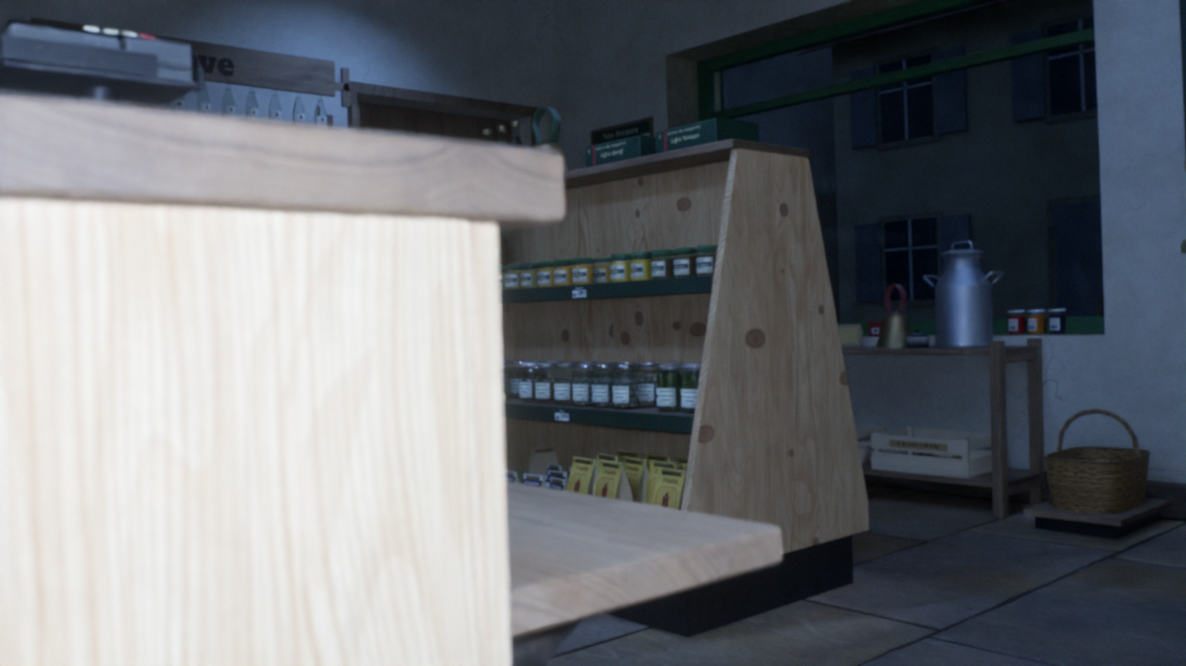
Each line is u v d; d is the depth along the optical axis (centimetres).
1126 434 395.6
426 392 46.6
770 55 558.6
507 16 630.7
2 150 33.9
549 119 651.4
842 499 300.7
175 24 496.9
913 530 381.1
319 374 43.1
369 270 44.8
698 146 280.2
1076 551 338.7
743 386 272.3
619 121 610.1
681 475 266.3
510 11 632.2
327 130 42.0
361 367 44.4
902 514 412.2
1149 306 388.1
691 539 63.2
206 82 506.9
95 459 37.2
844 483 301.4
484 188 47.0
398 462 45.6
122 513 37.8
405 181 44.3
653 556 59.1
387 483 45.2
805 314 290.3
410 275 46.1
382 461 45.0
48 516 36.1
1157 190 384.7
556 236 352.4
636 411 285.6
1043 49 443.1
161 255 38.9
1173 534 357.6
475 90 614.2
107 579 37.4
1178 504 381.5
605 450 336.1
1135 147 390.3
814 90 535.6
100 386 37.3
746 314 273.5
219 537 40.2
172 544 39.0
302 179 41.2
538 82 646.0
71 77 72.0
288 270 42.3
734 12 540.8
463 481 47.8
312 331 42.9
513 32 633.6
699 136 291.0
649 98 590.5
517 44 635.5
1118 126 394.9
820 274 295.2
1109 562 322.2
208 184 38.6
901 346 443.2
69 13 464.6
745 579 276.2
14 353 35.4
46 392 36.1
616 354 330.9
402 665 45.5
